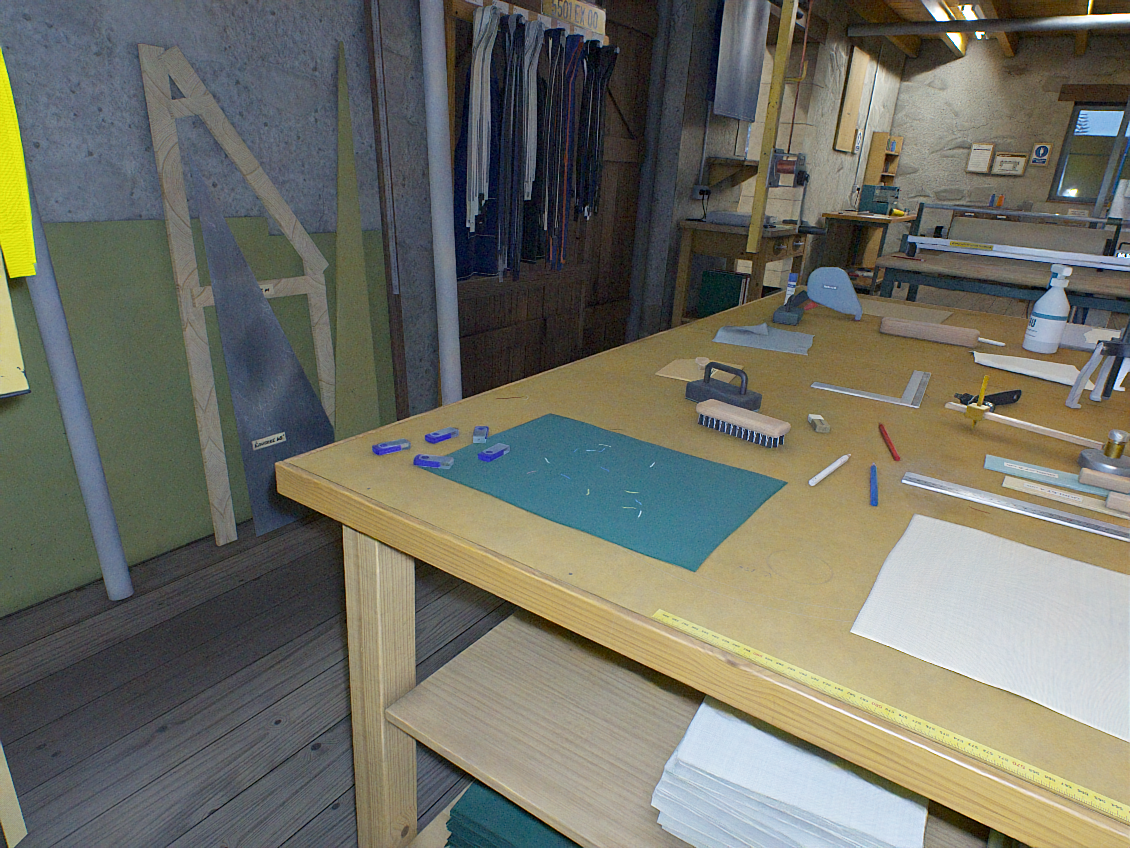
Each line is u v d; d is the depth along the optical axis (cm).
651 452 105.2
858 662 62.9
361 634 101.7
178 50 193.2
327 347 248.9
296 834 133.8
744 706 62.2
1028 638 67.6
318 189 243.3
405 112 266.2
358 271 247.6
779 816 78.7
